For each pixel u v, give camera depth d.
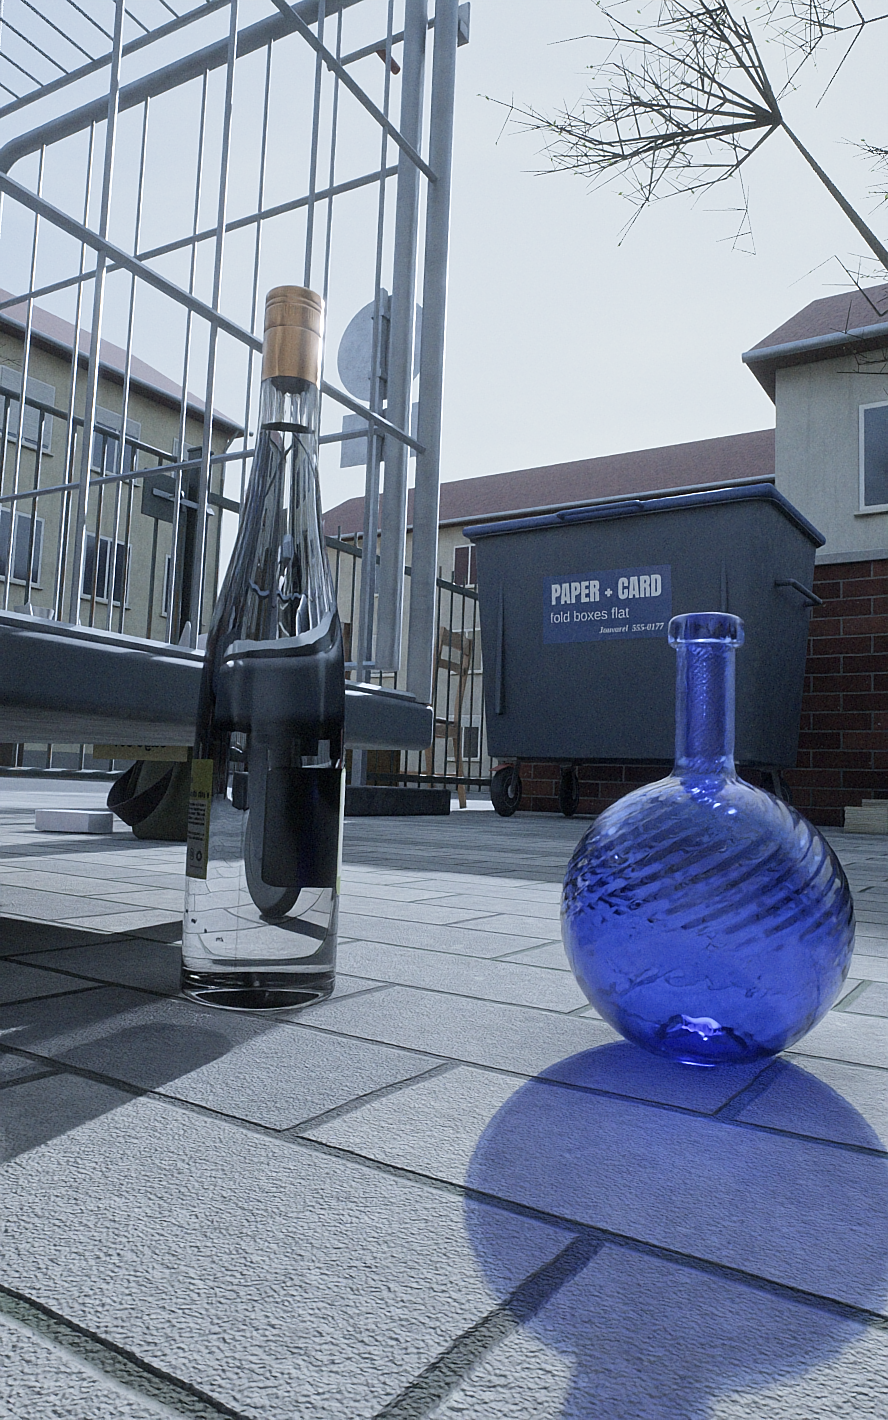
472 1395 0.162
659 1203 0.242
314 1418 0.155
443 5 0.868
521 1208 0.236
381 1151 0.270
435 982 0.509
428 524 0.822
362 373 3.677
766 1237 0.225
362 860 1.310
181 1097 0.308
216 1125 0.285
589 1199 0.243
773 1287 0.202
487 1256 0.211
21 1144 0.264
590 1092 0.331
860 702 4.098
